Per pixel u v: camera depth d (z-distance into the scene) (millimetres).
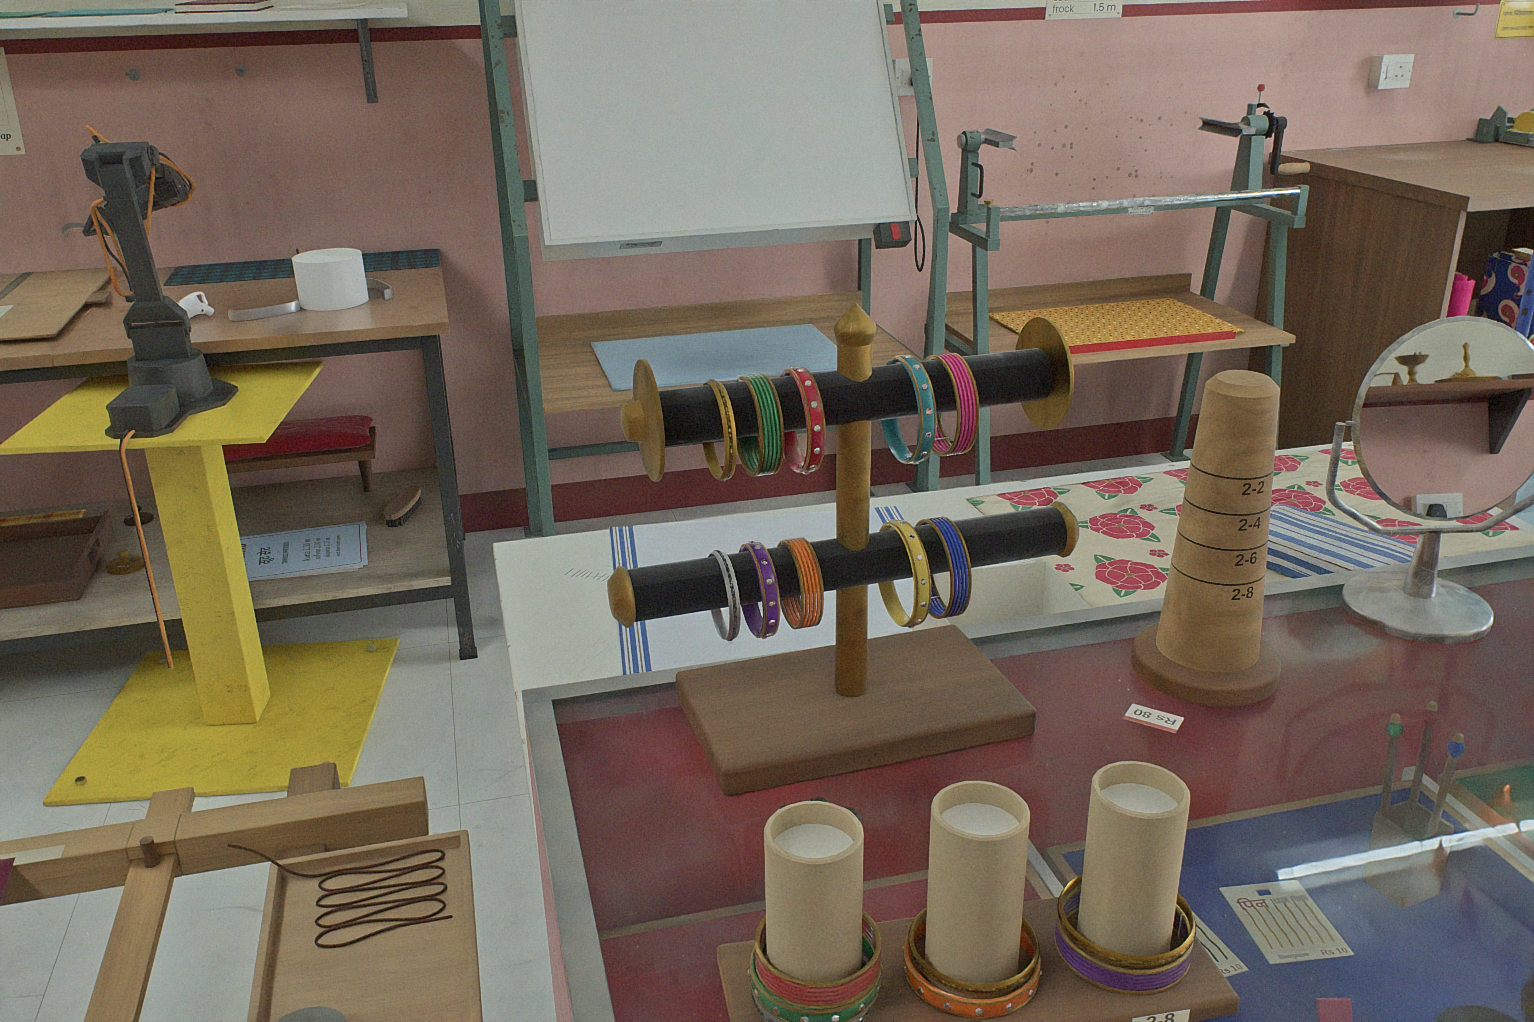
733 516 1591
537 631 1329
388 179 3001
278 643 2854
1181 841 624
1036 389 824
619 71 2699
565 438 3351
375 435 3074
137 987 1100
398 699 2629
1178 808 614
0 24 2442
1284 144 3540
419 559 2773
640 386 761
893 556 840
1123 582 1404
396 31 2887
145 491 3137
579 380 2867
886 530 857
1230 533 873
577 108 2670
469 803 2302
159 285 2220
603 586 1421
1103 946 647
